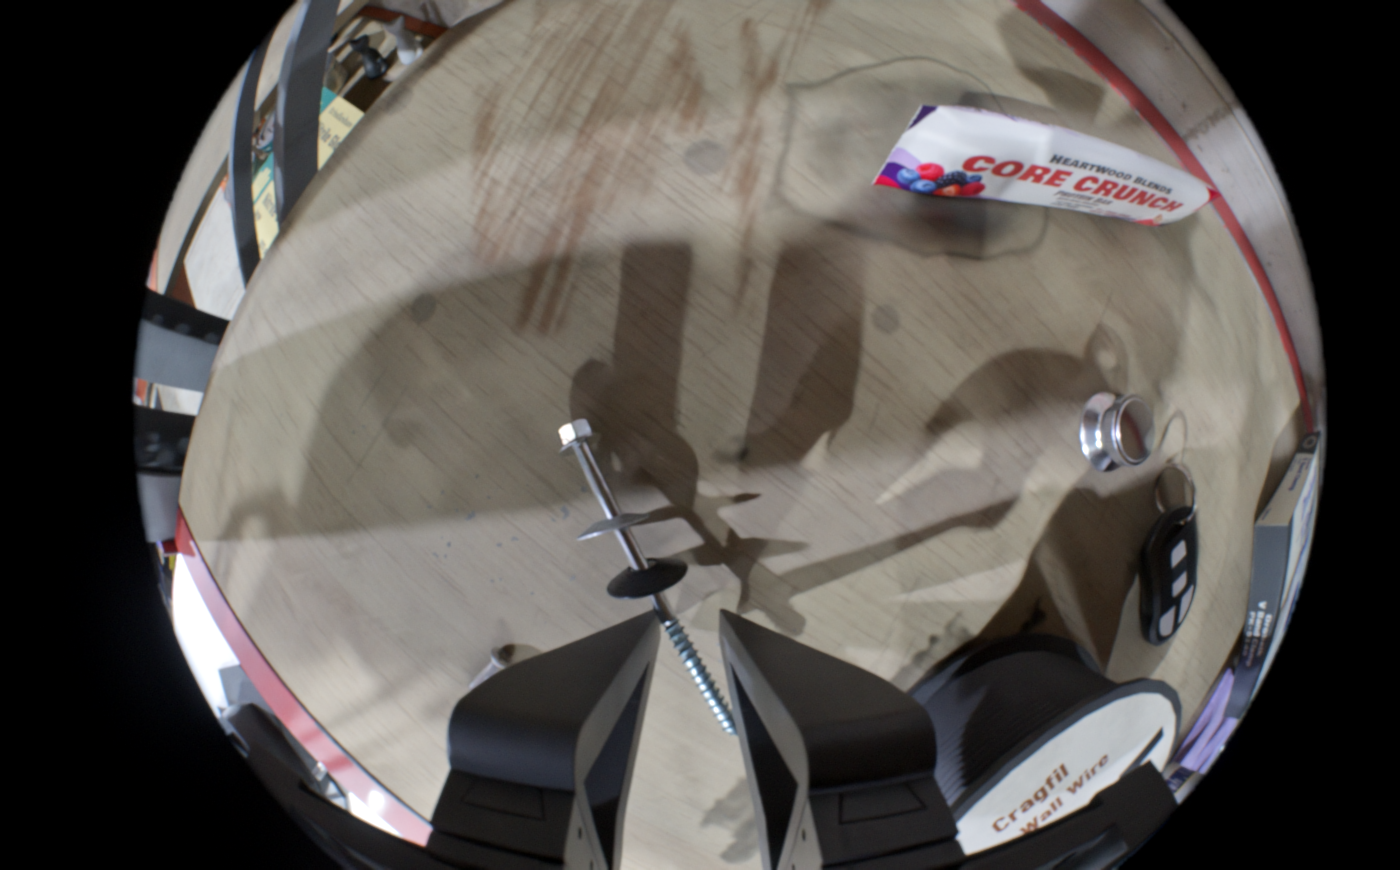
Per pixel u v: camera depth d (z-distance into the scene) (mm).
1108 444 138
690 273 148
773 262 149
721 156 151
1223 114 119
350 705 131
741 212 150
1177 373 156
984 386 150
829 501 145
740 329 147
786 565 143
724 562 142
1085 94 164
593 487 131
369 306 142
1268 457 159
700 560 142
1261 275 168
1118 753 88
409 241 144
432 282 143
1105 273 157
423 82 148
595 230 147
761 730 99
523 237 146
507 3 152
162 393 1048
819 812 54
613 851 73
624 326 146
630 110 151
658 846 134
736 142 152
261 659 127
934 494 147
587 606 139
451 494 139
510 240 146
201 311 240
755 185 151
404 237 144
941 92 155
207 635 256
